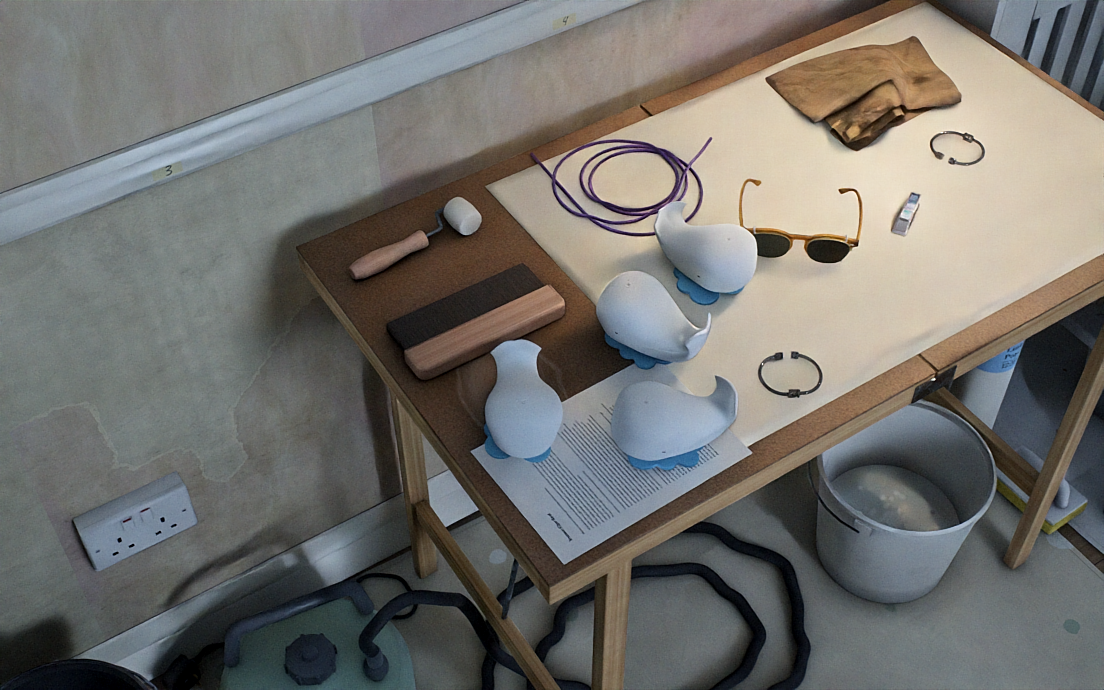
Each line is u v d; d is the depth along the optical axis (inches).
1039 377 96.06
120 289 61.94
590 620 83.03
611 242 63.80
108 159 56.78
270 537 79.68
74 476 67.76
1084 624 82.49
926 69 72.22
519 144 70.42
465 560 76.75
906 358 58.59
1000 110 70.26
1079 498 87.37
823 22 77.95
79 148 56.11
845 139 67.77
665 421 52.70
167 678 78.97
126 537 70.67
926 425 83.71
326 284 62.11
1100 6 80.65
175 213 60.95
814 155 67.95
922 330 59.72
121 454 68.61
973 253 63.01
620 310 56.98
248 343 68.63
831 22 78.36
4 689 68.91
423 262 63.03
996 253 63.00
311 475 78.14
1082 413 74.10
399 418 73.62
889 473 86.36
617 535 52.52
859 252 63.14
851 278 61.97
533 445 53.31
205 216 62.00
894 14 76.27
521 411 52.99
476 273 62.49
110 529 69.61
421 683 80.30
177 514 71.75
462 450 55.45
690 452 54.99
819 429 55.99
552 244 63.75
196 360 67.38
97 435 66.87
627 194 66.11
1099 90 87.06
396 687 73.55
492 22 63.54
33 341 61.06
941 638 81.93
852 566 81.69
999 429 92.81
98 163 56.62
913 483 85.80
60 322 61.23
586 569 51.81
